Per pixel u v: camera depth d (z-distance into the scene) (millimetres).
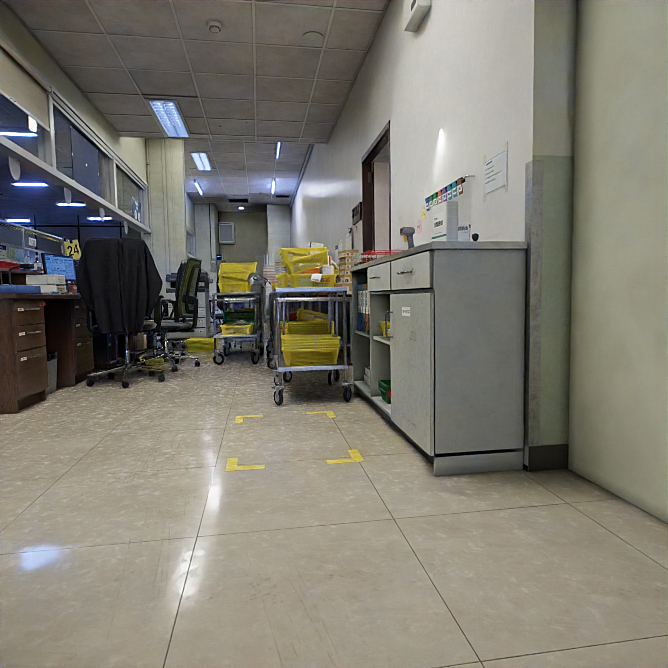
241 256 15402
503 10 1982
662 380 1453
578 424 1845
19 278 4254
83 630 1023
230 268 5042
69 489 1788
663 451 1456
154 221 8039
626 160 1570
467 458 1875
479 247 1813
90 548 1360
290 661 926
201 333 7584
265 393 3519
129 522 1515
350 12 3718
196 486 1797
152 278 3767
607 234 1664
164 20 3785
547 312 1858
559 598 1104
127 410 3050
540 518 1497
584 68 1757
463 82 2377
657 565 1230
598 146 1696
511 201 1961
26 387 3101
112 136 6124
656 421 1479
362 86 4574
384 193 4656
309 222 9507
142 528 1474
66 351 3935
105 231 13311
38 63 4063
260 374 4392
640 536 1377
